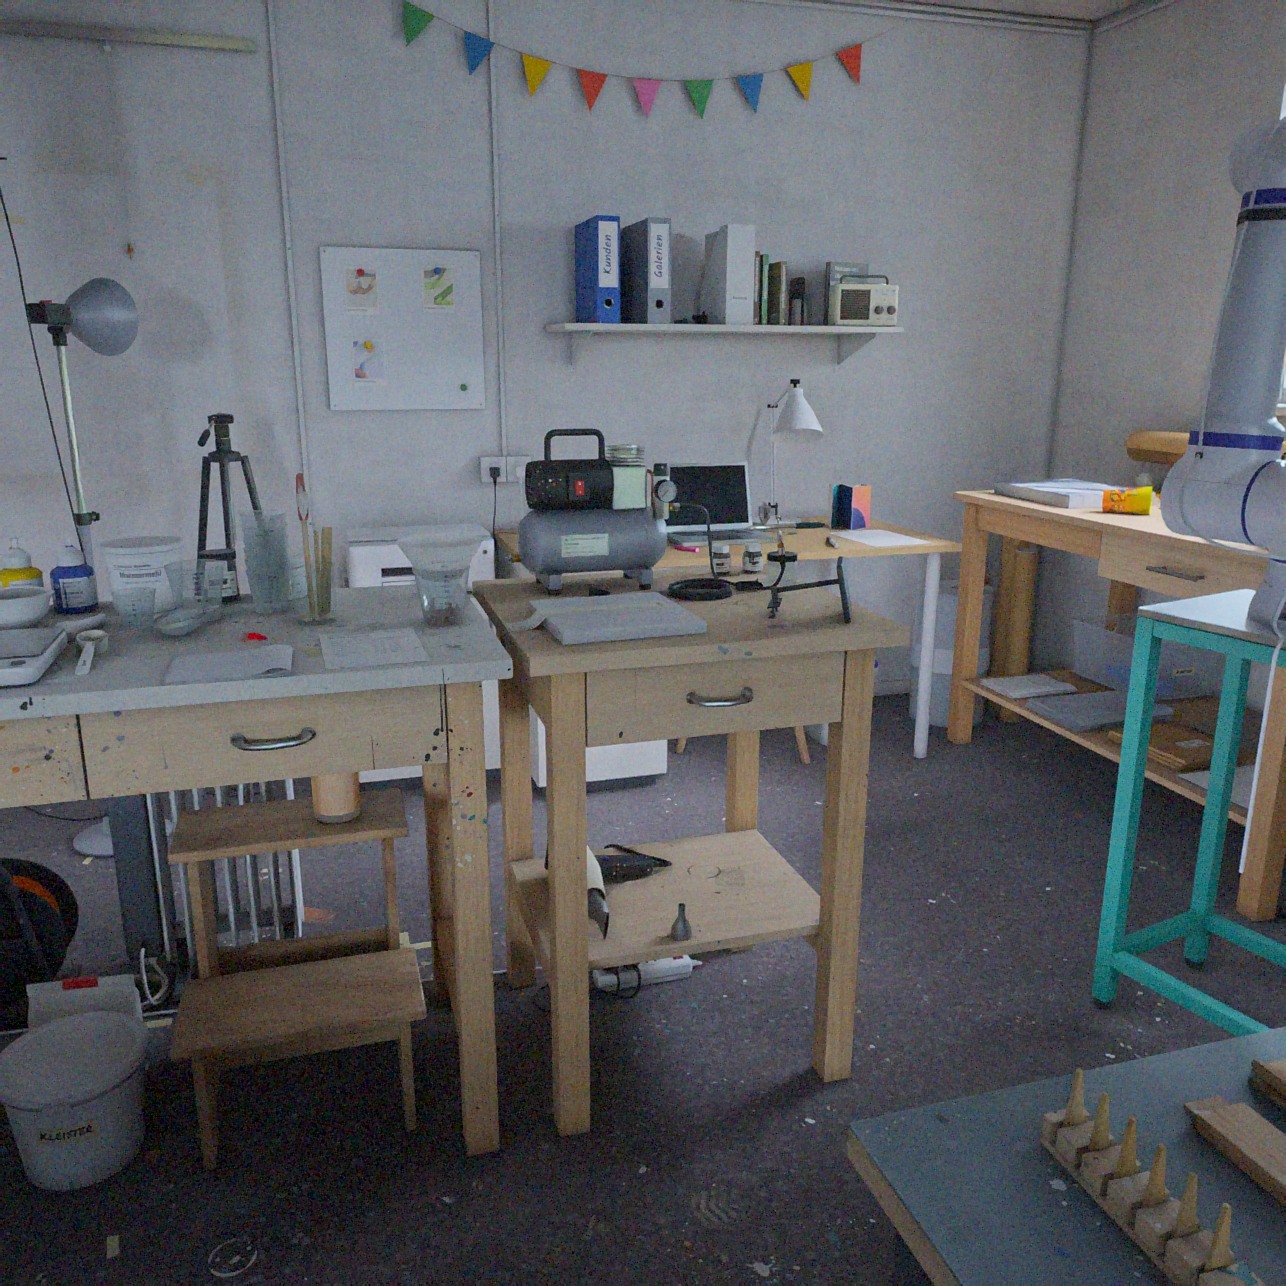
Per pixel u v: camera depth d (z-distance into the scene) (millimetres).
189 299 3254
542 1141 1848
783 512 3996
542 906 2035
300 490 1775
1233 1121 717
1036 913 2614
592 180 3512
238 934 2350
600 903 1927
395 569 3296
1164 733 3067
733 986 2307
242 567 3485
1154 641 2024
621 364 3686
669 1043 2114
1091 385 4021
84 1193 1731
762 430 3894
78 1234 1650
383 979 1883
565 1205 1708
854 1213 1693
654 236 3324
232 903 2275
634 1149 1829
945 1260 623
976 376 4094
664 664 1652
